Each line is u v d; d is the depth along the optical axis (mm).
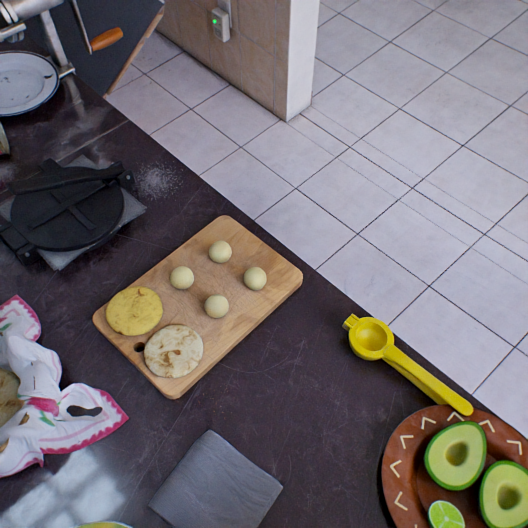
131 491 780
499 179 2227
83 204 1015
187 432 822
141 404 845
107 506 771
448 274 1988
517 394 1749
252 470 786
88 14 1826
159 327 896
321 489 778
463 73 2572
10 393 835
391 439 794
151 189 1081
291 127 2407
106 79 2021
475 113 2432
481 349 1830
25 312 934
